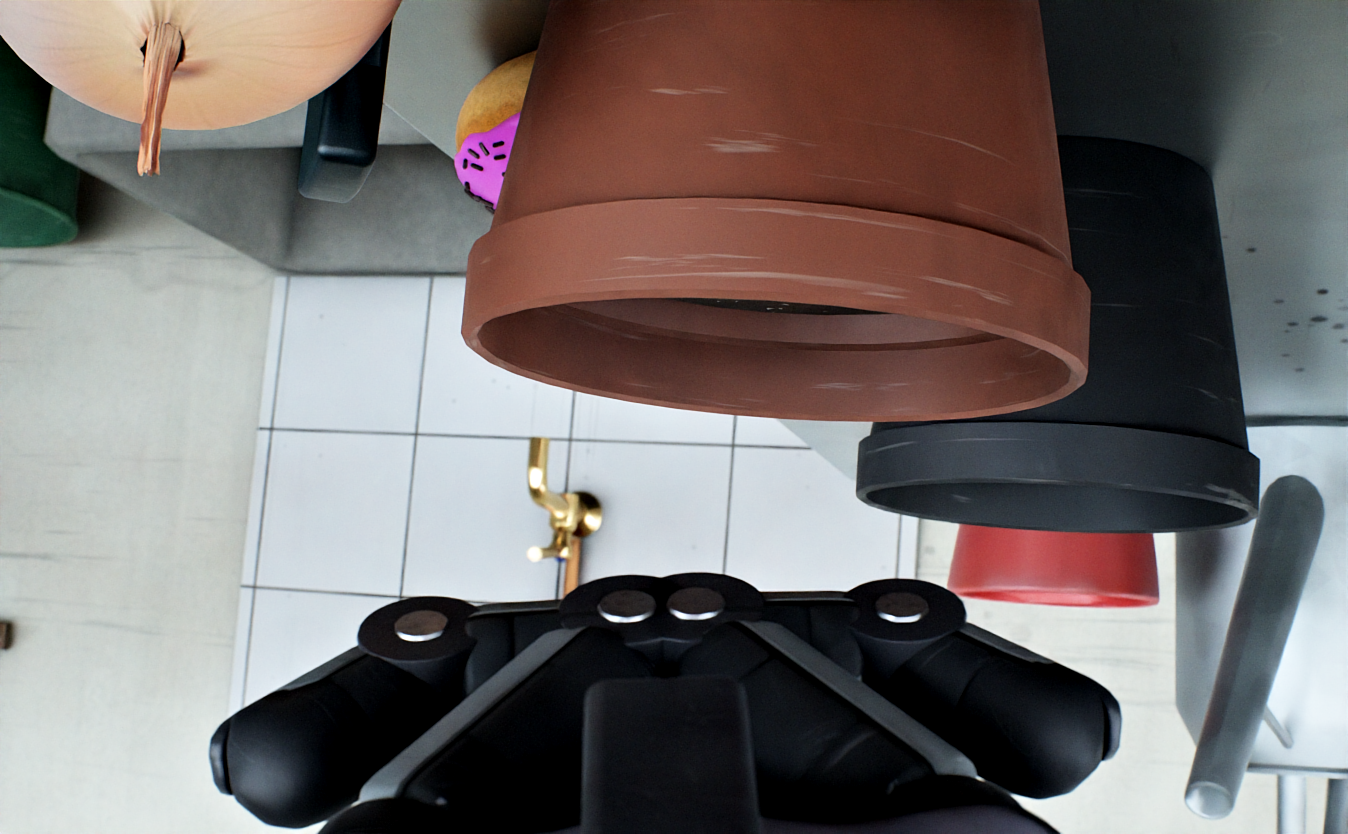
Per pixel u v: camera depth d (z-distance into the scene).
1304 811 0.873
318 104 0.377
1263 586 0.806
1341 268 0.596
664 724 0.152
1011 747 0.203
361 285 2.236
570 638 0.214
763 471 2.060
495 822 0.187
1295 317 0.670
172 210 1.985
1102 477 0.455
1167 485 0.458
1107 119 0.471
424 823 0.182
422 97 0.497
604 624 0.218
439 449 2.171
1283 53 0.414
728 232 0.278
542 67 0.320
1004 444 0.462
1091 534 0.855
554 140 0.305
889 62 0.291
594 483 2.112
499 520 2.135
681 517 2.077
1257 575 0.815
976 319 0.284
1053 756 0.201
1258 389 0.813
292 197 2.236
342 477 2.199
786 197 0.281
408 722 0.211
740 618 0.218
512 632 0.218
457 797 0.186
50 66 0.275
